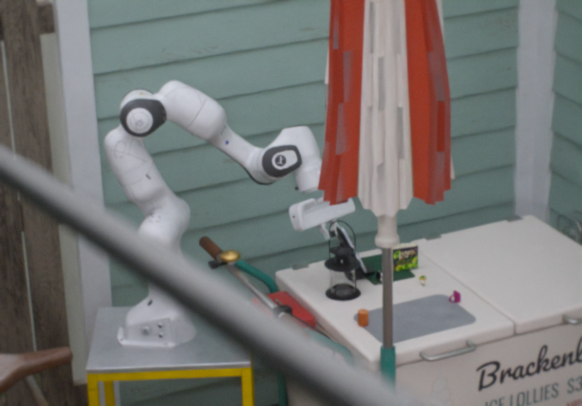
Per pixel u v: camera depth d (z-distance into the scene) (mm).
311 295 4292
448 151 3655
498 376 4152
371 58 3510
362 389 171
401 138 3546
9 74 4447
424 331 4067
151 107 4055
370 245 5182
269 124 4849
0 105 4468
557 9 5027
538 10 5115
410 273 4397
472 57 5098
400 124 3541
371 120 3559
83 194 4649
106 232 252
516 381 4186
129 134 4135
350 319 4149
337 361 179
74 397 4910
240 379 5151
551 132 5209
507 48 5146
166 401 5055
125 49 4559
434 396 4081
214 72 4712
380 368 3934
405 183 3569
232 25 4682
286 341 189
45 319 4770
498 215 5368
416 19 3483
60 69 4515
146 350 4285
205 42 4660
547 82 5148
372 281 4356
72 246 4777
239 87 4759
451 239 4614
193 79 4689
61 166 4713
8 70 4442
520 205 5372
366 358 3967
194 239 4888
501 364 4142
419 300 4237
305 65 4834
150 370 4204
